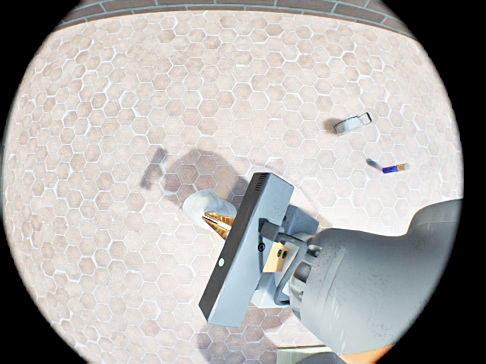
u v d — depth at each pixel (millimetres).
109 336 516
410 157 559
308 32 594
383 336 96
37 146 565
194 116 570
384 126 567
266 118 569
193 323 521
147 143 564
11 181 556
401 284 104
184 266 535
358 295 119
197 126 567
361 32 595
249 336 517
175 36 593
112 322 520
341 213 546
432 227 118
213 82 579
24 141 567
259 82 578
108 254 537
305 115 569
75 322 518
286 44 589
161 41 592
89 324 518
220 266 158
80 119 571
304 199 549
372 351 98
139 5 729
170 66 584
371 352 99
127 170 557
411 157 559
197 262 536
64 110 574
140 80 580
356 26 597
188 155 560
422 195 549
